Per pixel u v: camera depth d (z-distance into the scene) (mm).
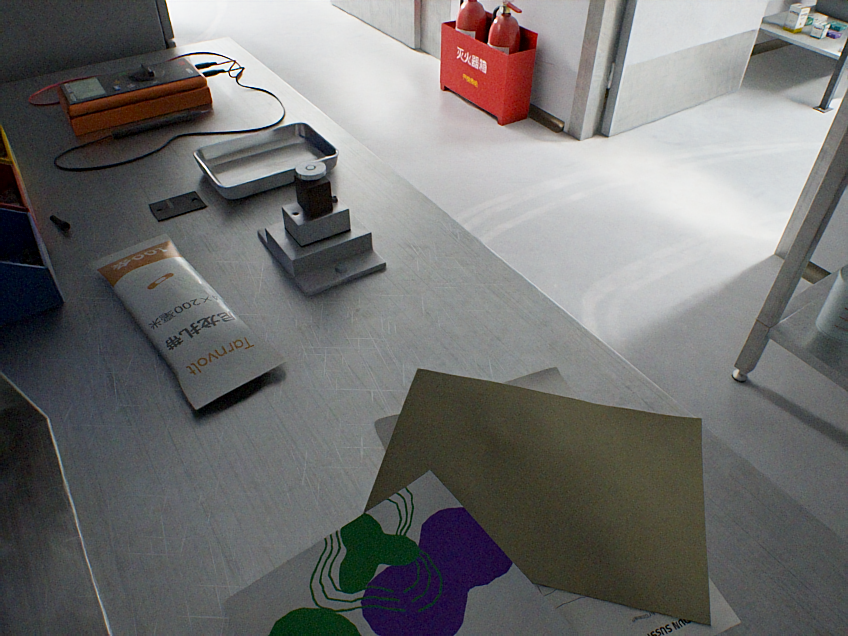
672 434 447
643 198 2291
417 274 580
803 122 2795
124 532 388
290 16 3756
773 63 3326
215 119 810
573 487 415
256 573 371
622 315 1822
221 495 409
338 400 469
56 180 697
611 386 483
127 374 485
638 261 2012
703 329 1783
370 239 591
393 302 551
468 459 430
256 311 540
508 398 470
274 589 363
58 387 474
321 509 403
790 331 1487
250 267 585
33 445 427
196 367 471
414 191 685
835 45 2866
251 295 555
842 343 1458
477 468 425
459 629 348
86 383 478
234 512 400
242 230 628
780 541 389
